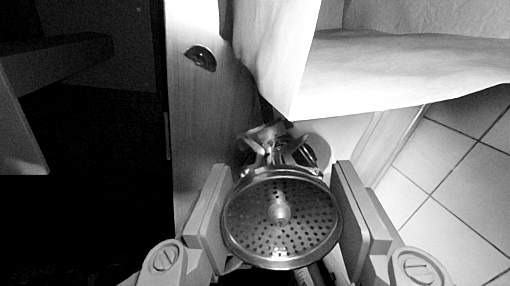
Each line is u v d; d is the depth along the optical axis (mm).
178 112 415
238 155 514
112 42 1003
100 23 961
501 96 353
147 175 1514
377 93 87
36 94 1067
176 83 383
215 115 438
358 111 72
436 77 99
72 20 932
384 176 569
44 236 1594
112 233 1755
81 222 1607
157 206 1710
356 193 69
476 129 384
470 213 388
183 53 358
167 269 57
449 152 424
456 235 408
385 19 296
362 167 617
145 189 1581
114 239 1801
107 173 1424
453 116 419
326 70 127
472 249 384
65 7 903
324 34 337
